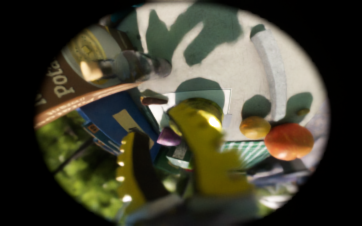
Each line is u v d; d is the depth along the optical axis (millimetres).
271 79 56
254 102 93
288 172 626
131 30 56
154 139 227
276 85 54
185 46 69
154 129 236
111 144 139
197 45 65
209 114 91
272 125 103
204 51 69
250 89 83
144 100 134
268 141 93
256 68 61
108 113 112
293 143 52
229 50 59
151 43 72
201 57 76
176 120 52
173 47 73
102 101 101
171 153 190
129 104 157
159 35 61
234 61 66
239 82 83
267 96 78
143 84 131
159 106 159
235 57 62
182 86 115
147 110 181
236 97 99
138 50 83
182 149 201
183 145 214
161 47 75
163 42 69
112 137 110
